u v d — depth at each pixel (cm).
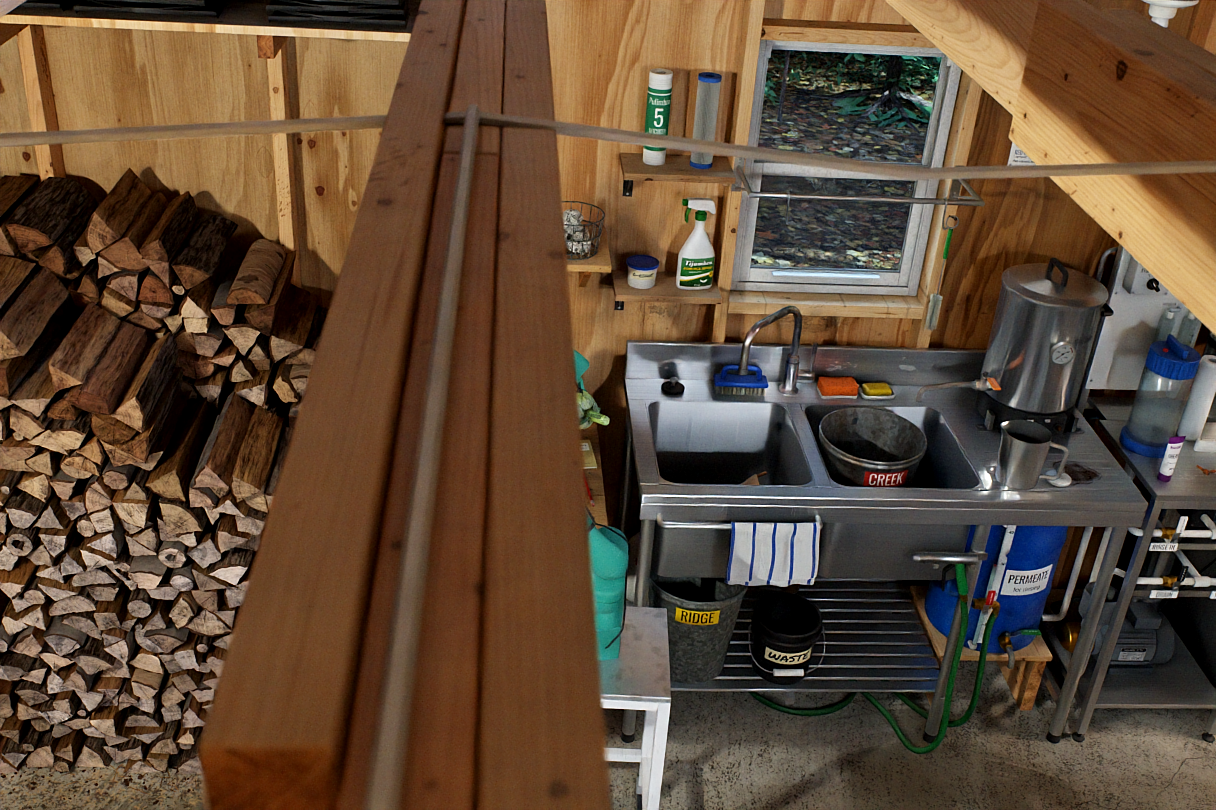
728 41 340.7
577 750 36.5
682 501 325.9
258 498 310.1
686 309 379.9
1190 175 100.6
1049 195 368.5
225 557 319.3
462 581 43.1
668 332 383.4
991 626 358.3
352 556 42.0
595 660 40.0
